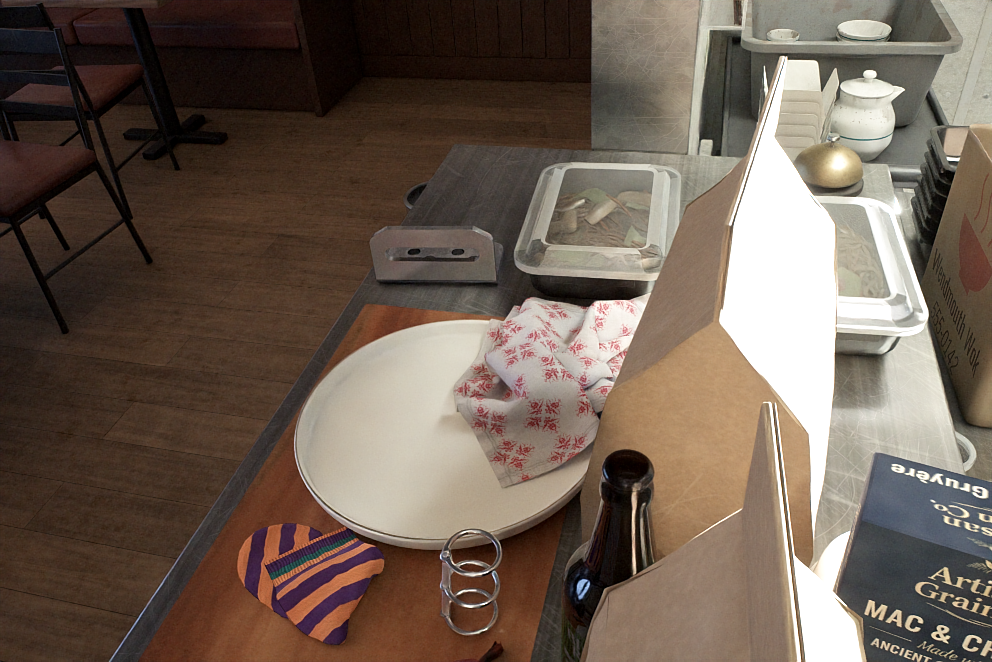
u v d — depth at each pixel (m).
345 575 0.557
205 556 0.605
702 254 0.445
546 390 0.659
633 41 0.998
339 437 0.684
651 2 0.965
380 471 0.651
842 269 0.759
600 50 1.015
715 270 0.404
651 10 0.971
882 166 1.004
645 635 0.285
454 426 0.685
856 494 0.608
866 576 0.353
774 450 0.230
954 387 0.984
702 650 0.254
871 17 1.921
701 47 1.328
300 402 0.735
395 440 0.677
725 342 0.364
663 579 0.293
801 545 0.420
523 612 0.549
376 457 0.663
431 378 0.736
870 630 0.371
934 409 0.671
